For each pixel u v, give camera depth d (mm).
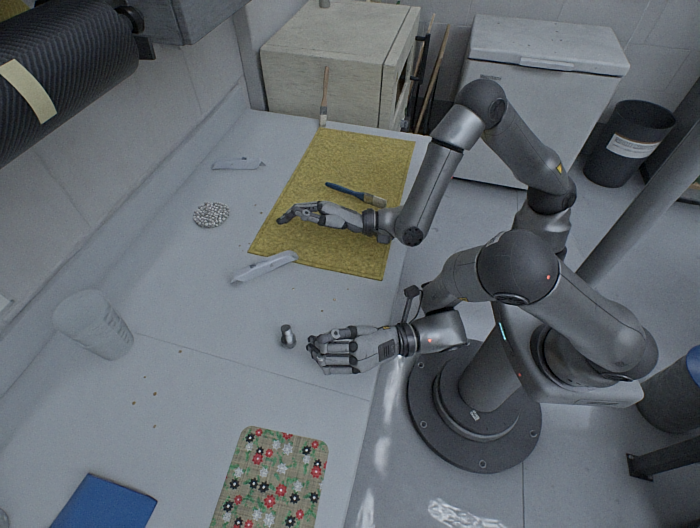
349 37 1291
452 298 617
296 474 617
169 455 637
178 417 677
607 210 2297
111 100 823
